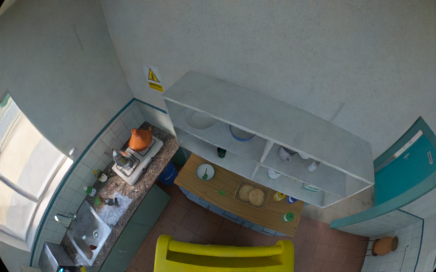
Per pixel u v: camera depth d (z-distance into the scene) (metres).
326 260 1.399
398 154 1.554
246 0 0.428
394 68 0.283
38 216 0.533
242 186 1.321
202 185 1.348
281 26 0.452
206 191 1.316
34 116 0.496
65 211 0.848
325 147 0.546
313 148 0.543
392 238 0.796
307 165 0.731
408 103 0.303
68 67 0.660
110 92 1.136
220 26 0.559
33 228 0.428
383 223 0.957
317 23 0.375
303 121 0.625
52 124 0.670
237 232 1.793
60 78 0.630
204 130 0.852
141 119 1.664
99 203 1.080
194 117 0.890
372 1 0.185
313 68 0.510
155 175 1.341
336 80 0.487
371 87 0.404
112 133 1.317
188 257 0.819
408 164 1.203
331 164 0.502
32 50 0.315
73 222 0.912
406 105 0.316
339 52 0.403
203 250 0.706
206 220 1.887
